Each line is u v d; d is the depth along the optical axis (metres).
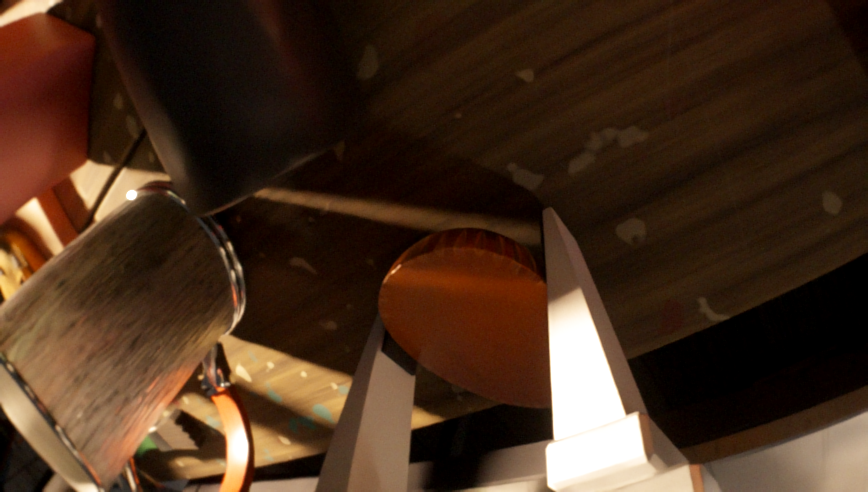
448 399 0.241
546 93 0.165
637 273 0.193
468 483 0.274
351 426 0.151
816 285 1.069
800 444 0.202
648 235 0.185
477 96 0.169
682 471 0.078
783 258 0.182
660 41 0.152
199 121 0.110
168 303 0.167
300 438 0.281
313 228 0.203
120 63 0.104
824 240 0.175
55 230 0.215
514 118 0.171
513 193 0.184
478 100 0.169
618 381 0.116
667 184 0.175
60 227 0.219
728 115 0.160
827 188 0.165
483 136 0.176
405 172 0.186
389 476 0.149
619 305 0.201
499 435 1.437
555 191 0.182
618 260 0.192
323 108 0.128
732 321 1.145
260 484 0.348
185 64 0.102
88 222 0.233
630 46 0.154
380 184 0.190
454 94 0.169
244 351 0.250
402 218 0.195
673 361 1.223
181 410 0.297
